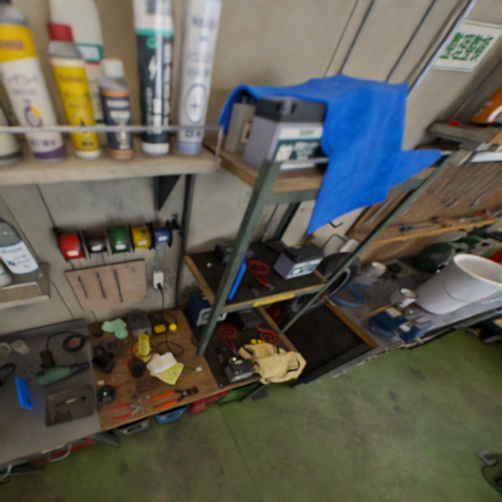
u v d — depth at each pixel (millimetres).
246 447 1535
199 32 322
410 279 1457
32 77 306
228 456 1495
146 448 1503
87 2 325
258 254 889
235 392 1427
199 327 1114
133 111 496
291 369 952
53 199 590
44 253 707
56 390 880
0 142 350
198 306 1005
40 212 604
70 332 1055
